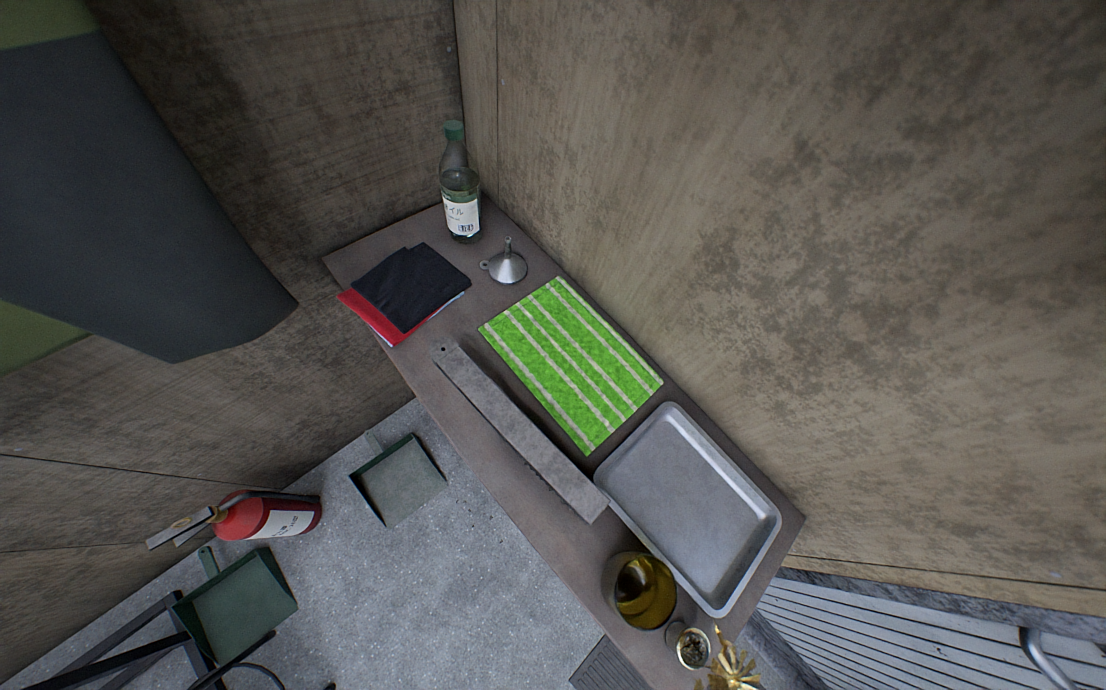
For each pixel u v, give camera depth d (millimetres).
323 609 954
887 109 206
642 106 337
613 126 378
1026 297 203
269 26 337
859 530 437
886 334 285
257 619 908
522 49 405
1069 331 195
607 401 534
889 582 445
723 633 417
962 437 278
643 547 451
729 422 527
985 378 244
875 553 436
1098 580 250
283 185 465
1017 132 170
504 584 1080
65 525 572
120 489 610
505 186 624
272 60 360
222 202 424
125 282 280
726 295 399
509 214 673
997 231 198
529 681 970
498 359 537
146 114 225
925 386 281
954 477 302
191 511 813
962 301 231
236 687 833
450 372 444
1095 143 152
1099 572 246
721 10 241
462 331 547
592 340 578
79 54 186
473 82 514
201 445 690
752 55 244
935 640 522
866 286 277
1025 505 265
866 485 389
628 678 1012
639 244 459
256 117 387
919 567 391
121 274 273
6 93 173
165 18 283
